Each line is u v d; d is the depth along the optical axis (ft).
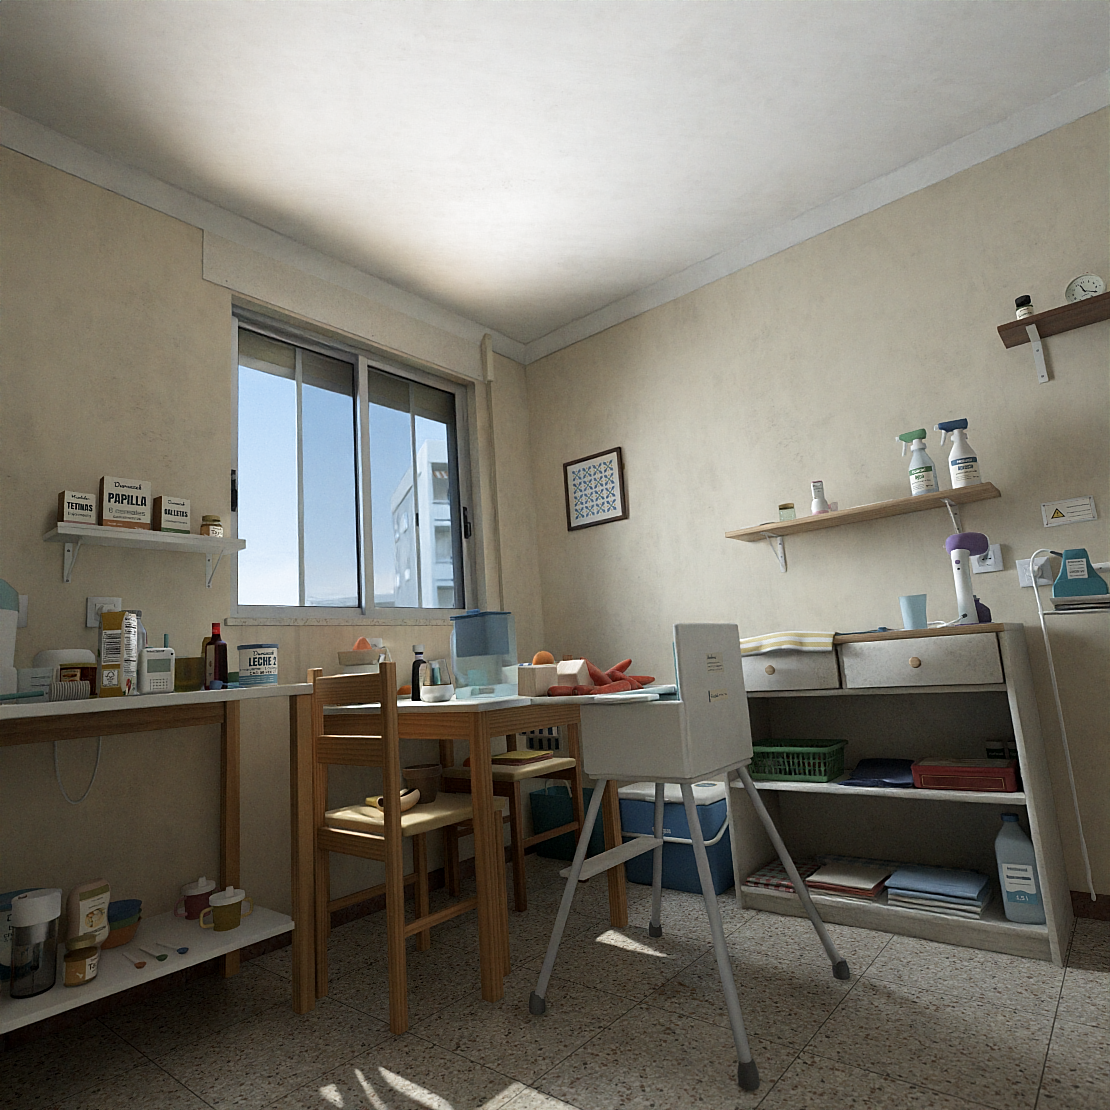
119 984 4.861
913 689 6.472
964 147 7.591
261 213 7.952
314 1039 5.313
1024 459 7.132
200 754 6.923
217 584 7.310
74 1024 5.810
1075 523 6.820
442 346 10.372
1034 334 6.955
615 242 8.983
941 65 6.571
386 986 6.137
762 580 8.847
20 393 6.233
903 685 6.461
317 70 6.147
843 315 8.437
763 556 8.863
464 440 10.841
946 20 6.096
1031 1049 4.535
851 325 8.366
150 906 6.391
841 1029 4.931
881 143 7.542
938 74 6.674
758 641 7.381
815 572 8.422
